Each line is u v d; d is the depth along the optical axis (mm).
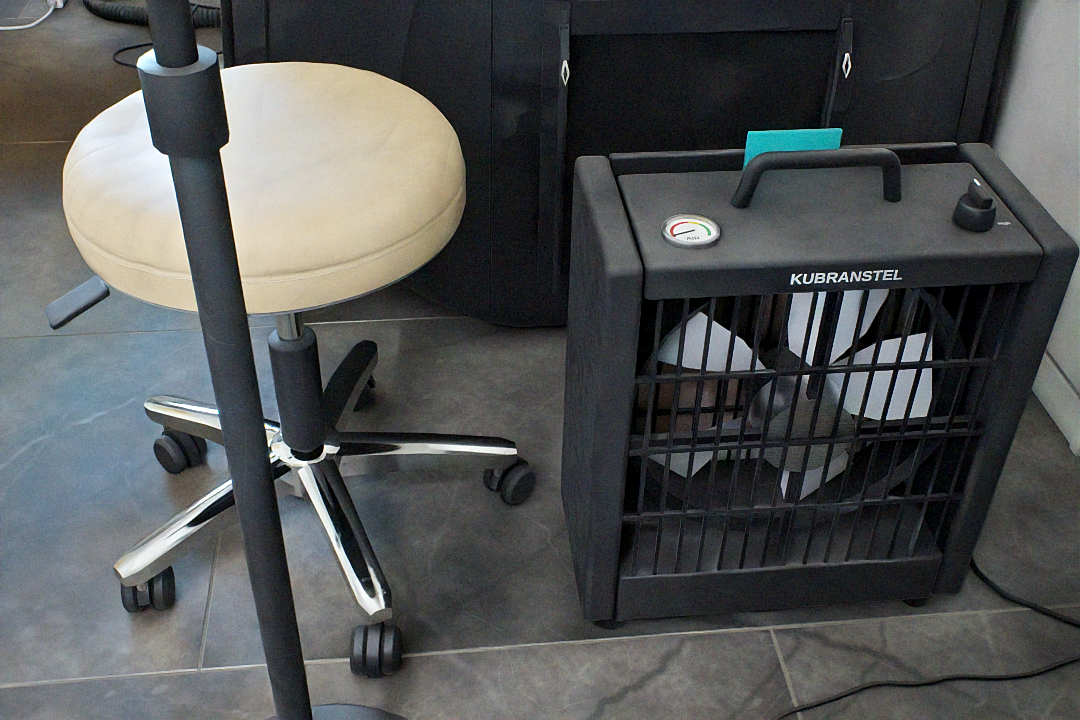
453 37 1386
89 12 2583
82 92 2258
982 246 984
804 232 996
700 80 1453
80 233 997
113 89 2271
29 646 1213
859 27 1418
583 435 1131
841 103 1478
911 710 1172
